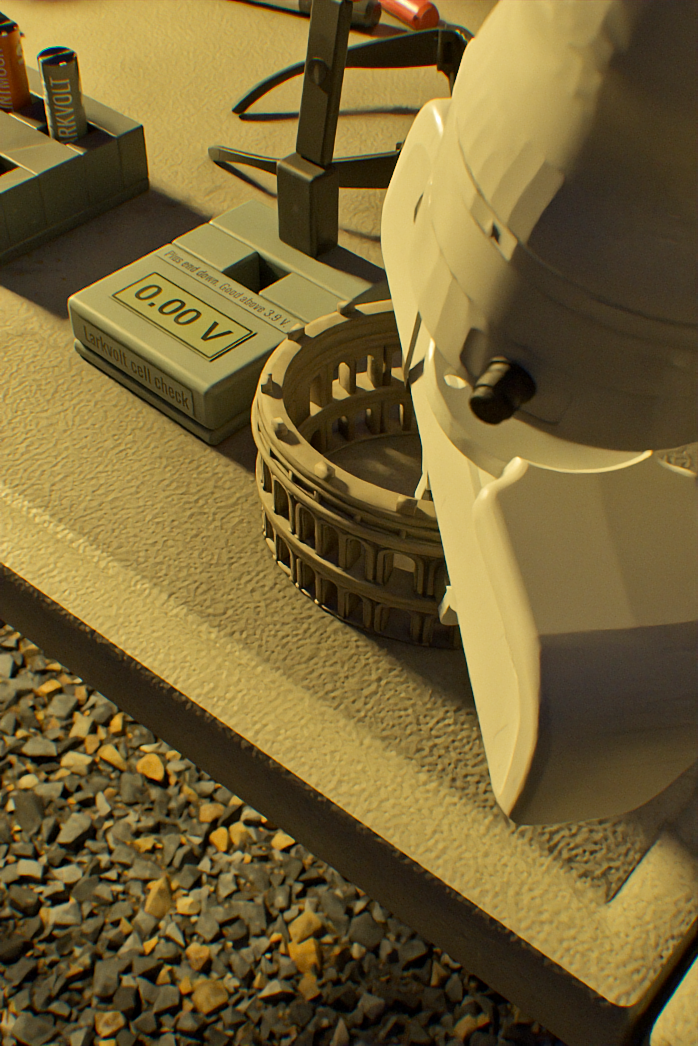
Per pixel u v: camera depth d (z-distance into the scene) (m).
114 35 0.762
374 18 0.764
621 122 0.199
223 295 0.528
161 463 0.501
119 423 0.517
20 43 0.612
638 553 0.289
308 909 1.171
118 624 0.444
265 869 1.195
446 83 0.725
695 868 0.381
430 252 0.262
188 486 0.492
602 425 0.258
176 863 1.203
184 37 0.761
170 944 1.142
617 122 0.199
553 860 0.382
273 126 0.688
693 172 0.200
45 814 1.240
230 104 0.705
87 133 0.613
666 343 0.232
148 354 0.504
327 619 0.446
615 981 0.356
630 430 0.259
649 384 0.244
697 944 0.404
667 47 0.181
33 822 1.230
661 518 0.294
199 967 1.128
